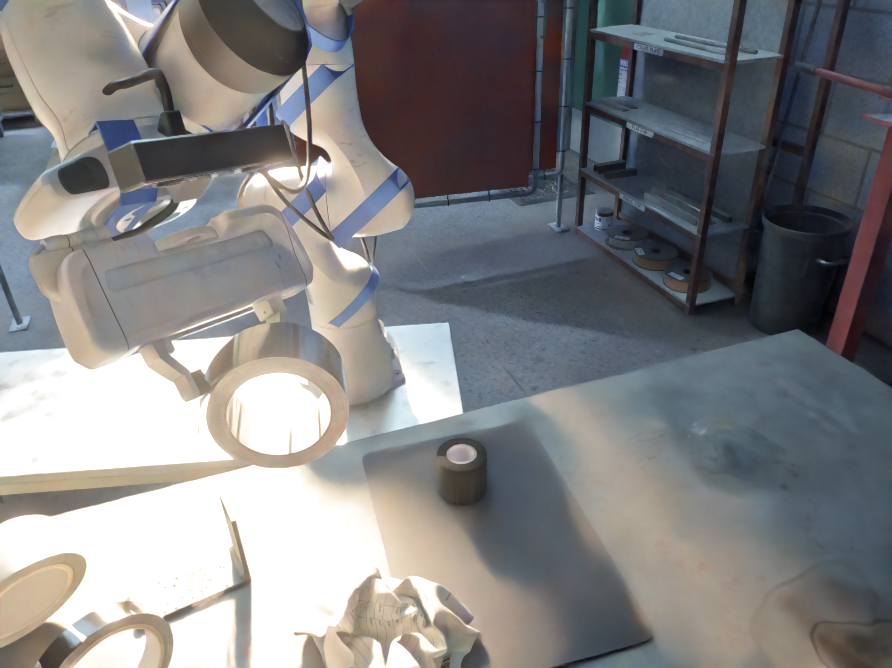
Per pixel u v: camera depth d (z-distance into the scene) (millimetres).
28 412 1194
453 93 3059
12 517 2042
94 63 487
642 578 686
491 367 2629
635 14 3200
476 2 2895
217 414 518
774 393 937
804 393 934
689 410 912
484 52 3000
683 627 638
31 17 483
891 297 2600
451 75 3019
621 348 2710
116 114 487
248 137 483
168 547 742
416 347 1331
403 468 829
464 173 3251
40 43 482
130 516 783
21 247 3786
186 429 1139
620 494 785
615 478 808
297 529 757
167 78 542
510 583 682
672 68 3068
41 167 5055
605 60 4319
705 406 918
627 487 795
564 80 3364
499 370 2609
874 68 2479
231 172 484
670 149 3195
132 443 1113
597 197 4136
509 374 2585
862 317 2352
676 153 3160
